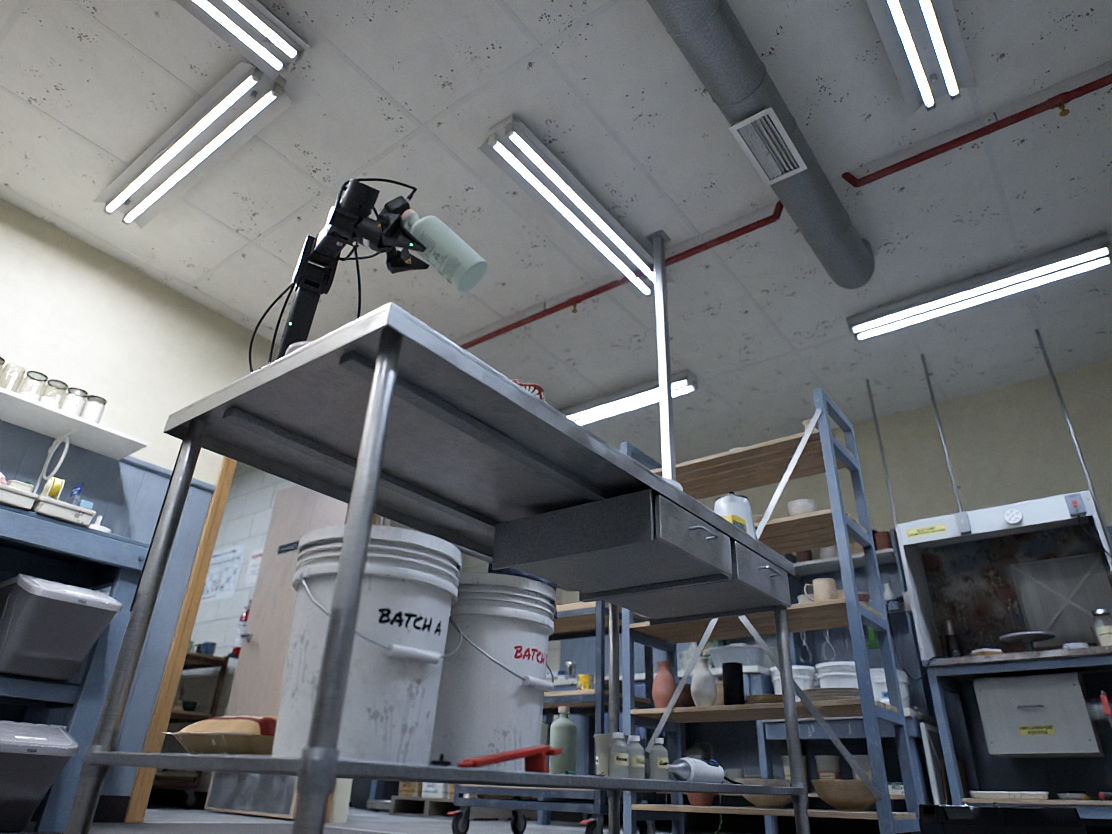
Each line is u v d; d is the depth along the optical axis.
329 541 1.259
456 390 1.427
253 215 3.365
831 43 2.501
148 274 3.784
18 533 2.501
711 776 1.904
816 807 4.168
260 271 3.735
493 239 3.466
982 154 2.903
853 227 3.100
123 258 3.672
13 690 2.425
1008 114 2.728
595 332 4.132
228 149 2.925
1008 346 4.113
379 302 3.944
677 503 1.845
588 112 2.799
